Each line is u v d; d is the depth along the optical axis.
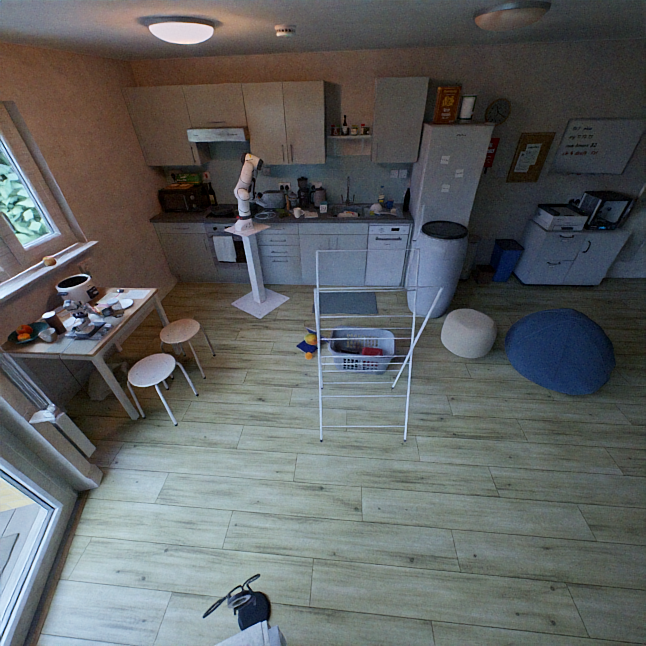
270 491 1.893
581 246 3.388
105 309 2.239
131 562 1.620
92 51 2.485
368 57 2.928
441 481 1.914
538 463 1.990
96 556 1.645
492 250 3.988
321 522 1.748
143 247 3.394
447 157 2.824
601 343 2.374
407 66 2.944
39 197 2.306
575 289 3.684
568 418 2.254
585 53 2.784
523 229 3.791
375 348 2.771
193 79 3.149
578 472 1.937
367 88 3.073
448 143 2.758
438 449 2.086
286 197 3.528
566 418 2.254
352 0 1.351
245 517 1.779
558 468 1.960
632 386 2.477
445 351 2.868
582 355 2.336
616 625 1.384
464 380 2.575
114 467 2.043
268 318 3.368
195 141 3.084
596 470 1.944
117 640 1.387
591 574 1.531
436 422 2.256
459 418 2.278
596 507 1.773
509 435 2.156
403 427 2.229
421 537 1.677
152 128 3.171
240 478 1.962
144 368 2.173
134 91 2.987
